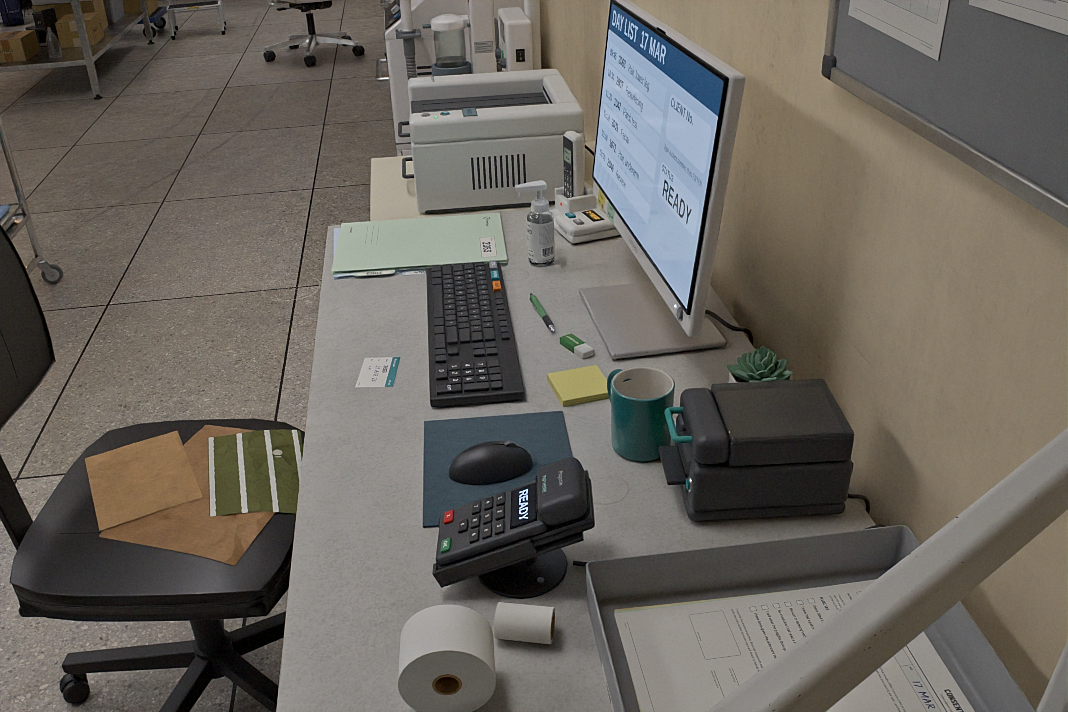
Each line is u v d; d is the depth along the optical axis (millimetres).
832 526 1090
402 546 1087
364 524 1122
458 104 2168
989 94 856
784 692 385
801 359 1399
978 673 869
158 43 7189
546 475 1006
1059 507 449
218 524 1518
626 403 1168
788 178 1379
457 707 874
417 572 1049
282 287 3393
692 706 870
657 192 1335
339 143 4823
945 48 919
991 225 895
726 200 1665
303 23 7616
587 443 1248
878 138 1098
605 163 1597
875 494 1198
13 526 1604
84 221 4026
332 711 889
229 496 1575
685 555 978
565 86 2124
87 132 5189
